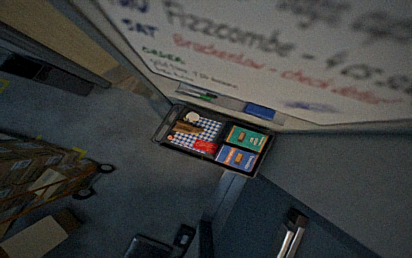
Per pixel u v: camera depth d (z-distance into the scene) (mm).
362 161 418
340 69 209
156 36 281
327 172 499
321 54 194
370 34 148
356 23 142
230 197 1379
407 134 359
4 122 1685
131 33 301
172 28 242
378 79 204
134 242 1405
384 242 301
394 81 198
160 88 790
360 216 358
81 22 324
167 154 1623
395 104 246
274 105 442
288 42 192
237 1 160
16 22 802
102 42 398
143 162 1608
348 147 478
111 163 1606
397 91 215
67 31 976
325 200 455
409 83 193
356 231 350
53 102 1727
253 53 237
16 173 1172
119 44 398
